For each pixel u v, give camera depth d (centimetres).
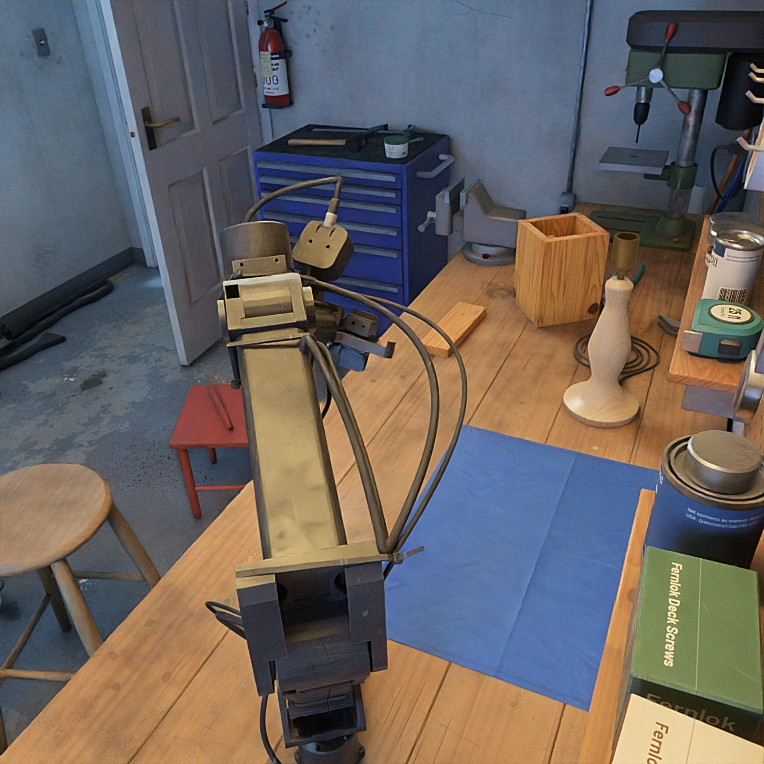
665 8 244.7
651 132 266.2
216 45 294.5
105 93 363.4
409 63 290.9
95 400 297.3
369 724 78.2
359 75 302.4
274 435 47.8
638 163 198.7
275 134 334.0
